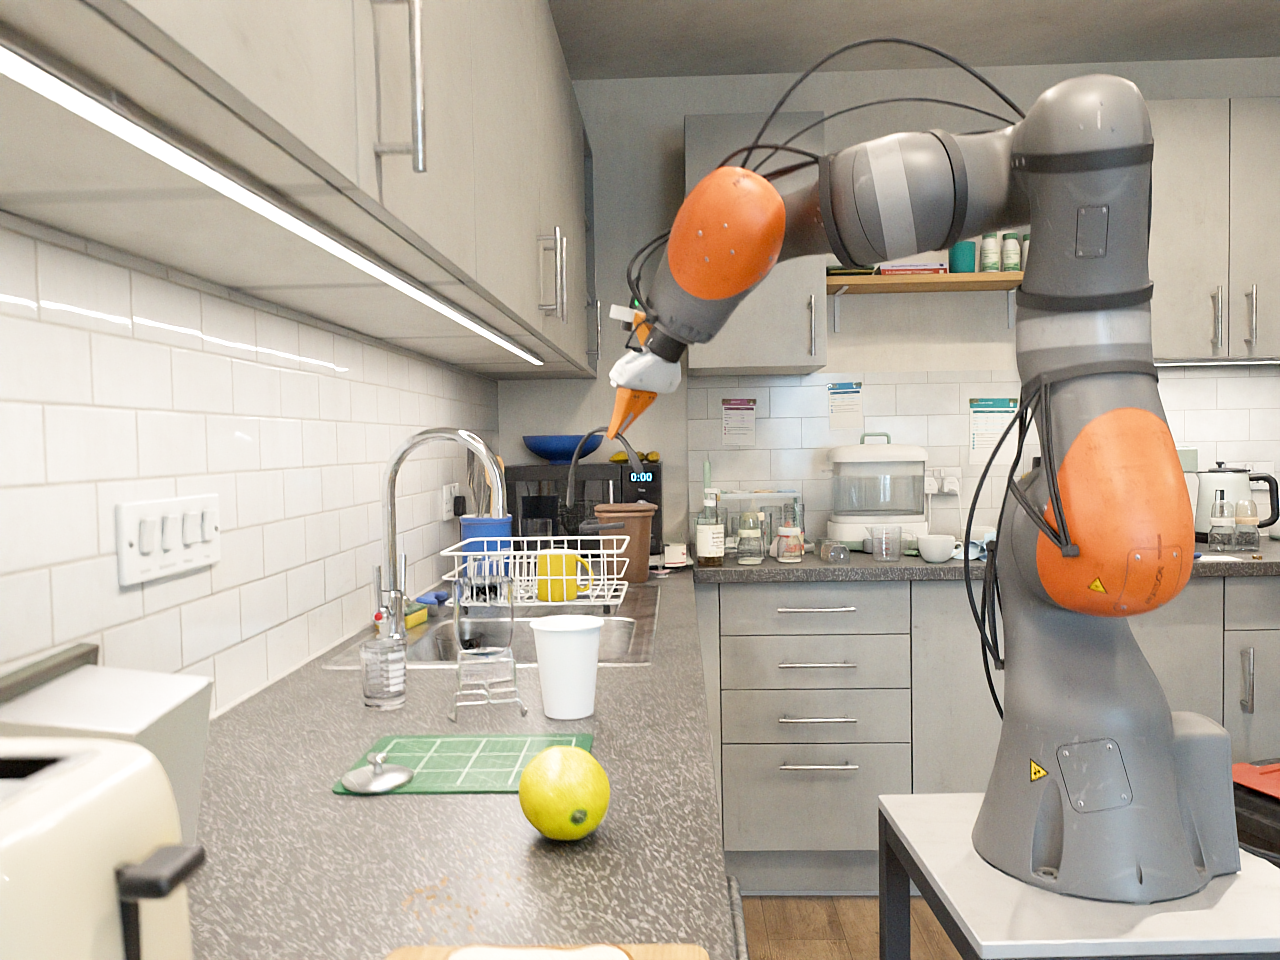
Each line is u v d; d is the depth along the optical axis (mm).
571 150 2410
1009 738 1062
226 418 1226
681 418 3071
